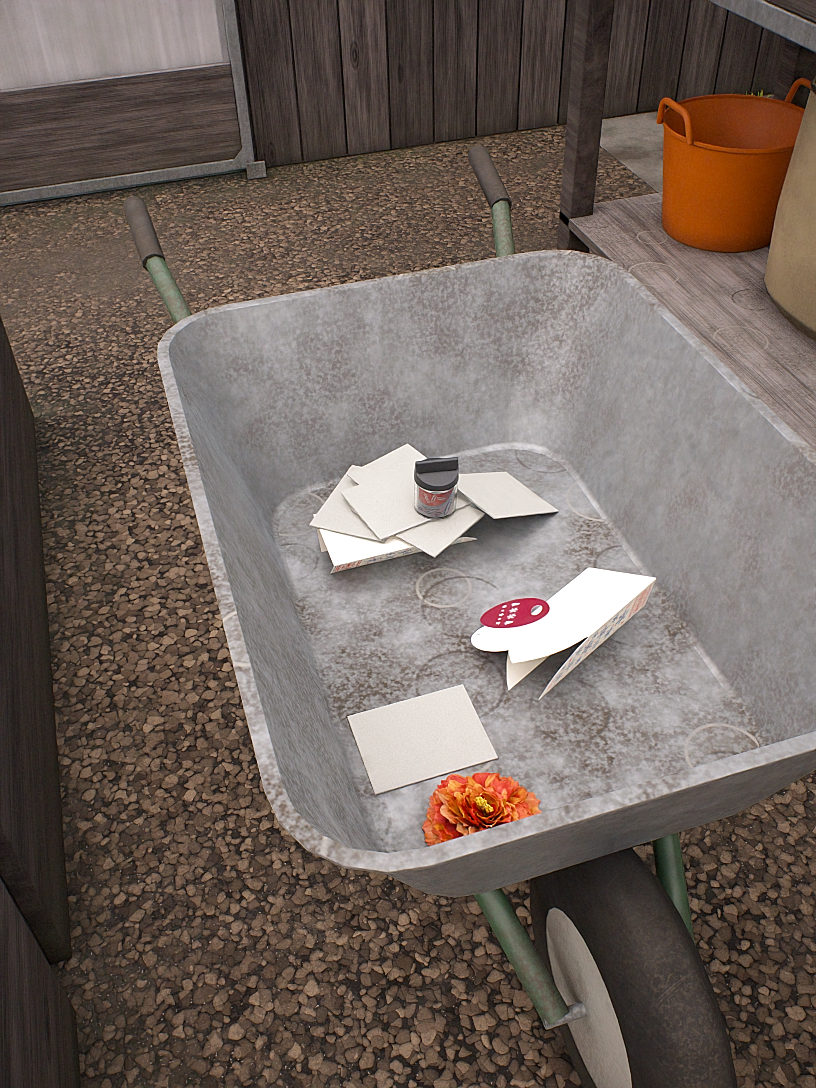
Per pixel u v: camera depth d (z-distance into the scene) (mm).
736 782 877
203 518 1018
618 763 1091
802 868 1391
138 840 1450
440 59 3213
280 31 3016
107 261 2802
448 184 3130
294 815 759
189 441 1116
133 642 1736
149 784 1520
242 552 1093
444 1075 1204
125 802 1498
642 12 3314
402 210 2999
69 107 2924
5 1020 954
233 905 1372
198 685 1661
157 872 1411
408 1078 1202
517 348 1467
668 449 1274
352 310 1379
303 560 1343
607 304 1400
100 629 1761
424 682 1182
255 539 1223
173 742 1577
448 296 1410
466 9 3139
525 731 1126
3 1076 908
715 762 785
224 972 1303
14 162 2974
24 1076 974
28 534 1776
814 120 1768
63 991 1225
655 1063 913
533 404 1496
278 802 768
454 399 1470
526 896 1370
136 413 2249
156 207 3059
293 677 1035
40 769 1399
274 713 870
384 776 1084
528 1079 1198
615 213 2368
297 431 1421
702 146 2056
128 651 1721
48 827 1362
